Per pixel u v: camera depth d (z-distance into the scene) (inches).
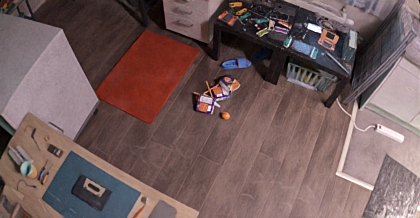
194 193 79.05
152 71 98.54
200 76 98.00
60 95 68.11
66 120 74.15
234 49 104.01
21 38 58.84
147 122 88.97
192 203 77.67
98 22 110.98
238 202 77.95
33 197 47.98
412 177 79.86
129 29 108.67
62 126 73.14
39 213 46.54
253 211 76.72
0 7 77.44
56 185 49.50
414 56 61.83
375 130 88.69
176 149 85.30
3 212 38.82
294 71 98.97
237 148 85.71
